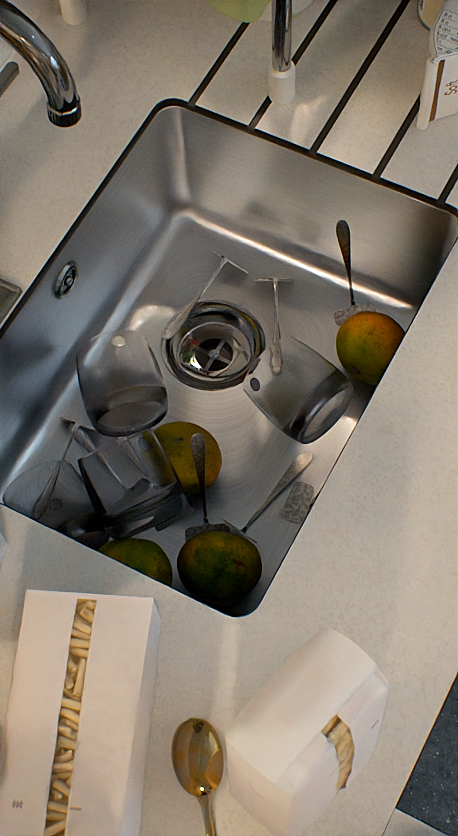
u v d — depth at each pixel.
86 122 1.322
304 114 1.316
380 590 1.090
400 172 1.280
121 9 1.388
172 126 1.371
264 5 1.326
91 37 1.372
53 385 1.389
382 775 1.023
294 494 1.343
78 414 1.396
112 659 0.996
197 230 1.493
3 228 1.268
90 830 0.944
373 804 1.014
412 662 1.062
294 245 1.454
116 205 1.346
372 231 1.361
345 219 1.366
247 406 1.393
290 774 0.826
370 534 1.113
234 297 1.454
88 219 1.298
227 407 1.394
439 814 1.877
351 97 1.323
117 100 1.333
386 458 1.144
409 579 1.094
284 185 1.369
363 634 1.074
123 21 1.380
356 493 1.130
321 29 1.365
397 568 1.098
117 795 0.955
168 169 1.427
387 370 1.183
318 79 1.335
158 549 1.262
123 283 1.447
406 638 1.071
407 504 1.124
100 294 1.404
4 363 1.259
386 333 1.335
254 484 1.352
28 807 0.952
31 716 0.979
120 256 1.411
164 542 1.327
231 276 1.466
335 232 1.395
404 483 1.133
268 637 1.076
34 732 0.974
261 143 1.329
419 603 1.084
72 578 1.106
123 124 1.319
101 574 1.106
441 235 1.309
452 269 1.228
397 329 1.344
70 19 1.372
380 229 1.351
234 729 0.850
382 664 1.062
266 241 1.469
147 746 0.997
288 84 1.297
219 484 1.354
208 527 1.331
